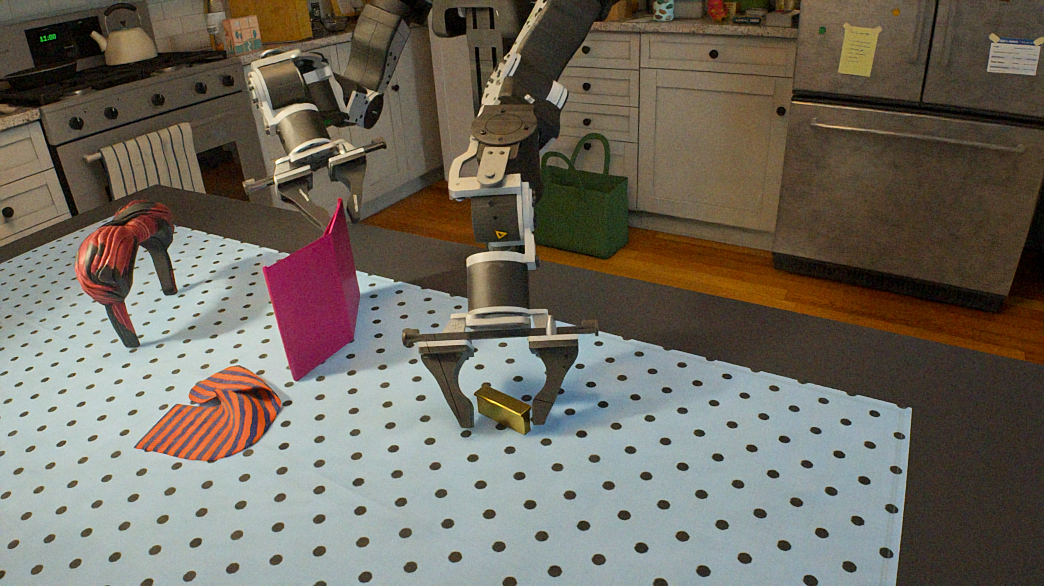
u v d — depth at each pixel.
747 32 2.245
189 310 0.796
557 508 0.484
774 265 2.482
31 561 0.447
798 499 0.474
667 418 0.568
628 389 0.608
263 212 1.100
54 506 0.500
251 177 2.469
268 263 0.908
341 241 0.709
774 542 0.441
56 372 0.683
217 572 0.441
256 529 0.477
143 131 2.046
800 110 2.136
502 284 0.557
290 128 0.727
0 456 0.557
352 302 0.737
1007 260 1.978
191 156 2.149
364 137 3.042
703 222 2.775
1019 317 2.099
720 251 2.689
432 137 3.471
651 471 0.512
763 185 2.508
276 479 0.525
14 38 2.071
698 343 0.670
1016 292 2.250
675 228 2.859
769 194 2.503
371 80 0.967
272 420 0.591
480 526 0.472
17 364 0.702
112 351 0.718
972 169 1.924
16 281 0.913
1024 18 1.667
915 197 2.057
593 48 2.622
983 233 1.986
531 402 0.600
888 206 2.117
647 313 0.730
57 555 0.453
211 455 0.550
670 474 0.508
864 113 2.030
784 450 0.521
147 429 0.589
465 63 2.978
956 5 1.707
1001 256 1.983
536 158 0.639
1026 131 1.792
